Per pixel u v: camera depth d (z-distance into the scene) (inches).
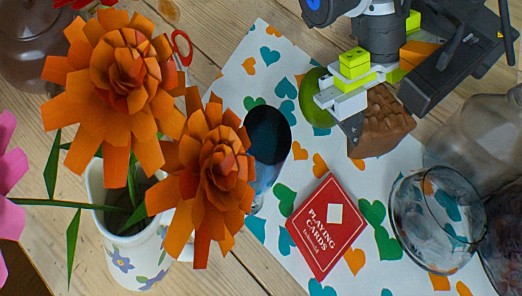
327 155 21.18
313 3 15.99
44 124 7.27
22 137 21.06
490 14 26.18
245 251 18.50
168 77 7.98
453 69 15.15
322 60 24.67
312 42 25.41
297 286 17.85
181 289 17.56
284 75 23.88
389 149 20.95
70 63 7.18
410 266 18.49
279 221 19.27
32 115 21.76
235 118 9.02
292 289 17.77
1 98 22.25
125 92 7.48
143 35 7.79
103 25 8.47
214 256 18.32
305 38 25.56
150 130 7.32
